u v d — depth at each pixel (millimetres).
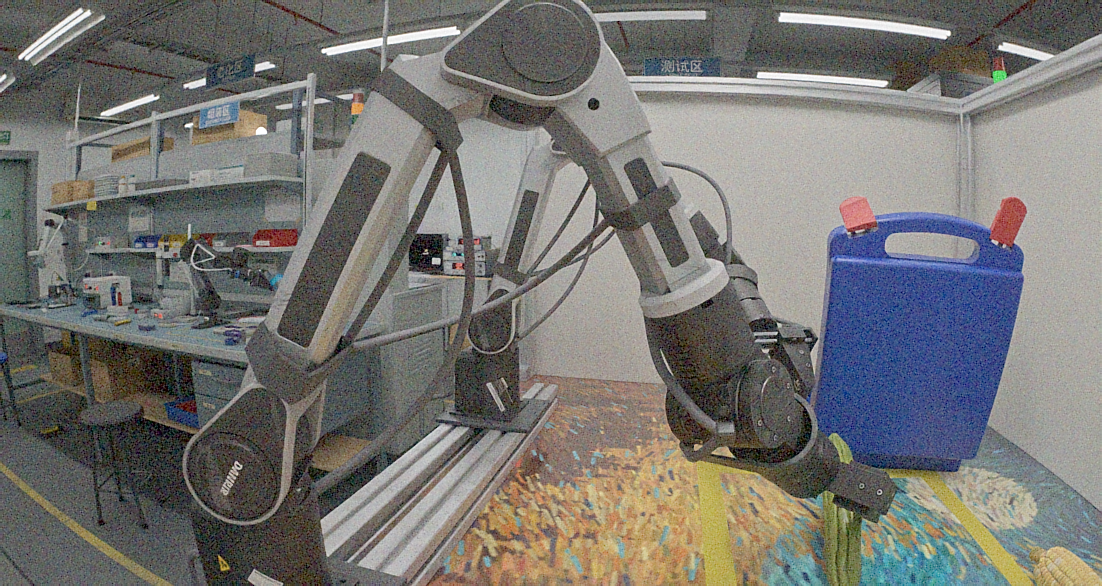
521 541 503
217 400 1910
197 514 289
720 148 975
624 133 284
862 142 905
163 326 2122
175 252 2316
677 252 304
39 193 3996
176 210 2712
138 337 1939
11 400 2408
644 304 323
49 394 3108
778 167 953
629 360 1074
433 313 2928
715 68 3477
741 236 989
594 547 494
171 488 2140
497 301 473
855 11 2633
